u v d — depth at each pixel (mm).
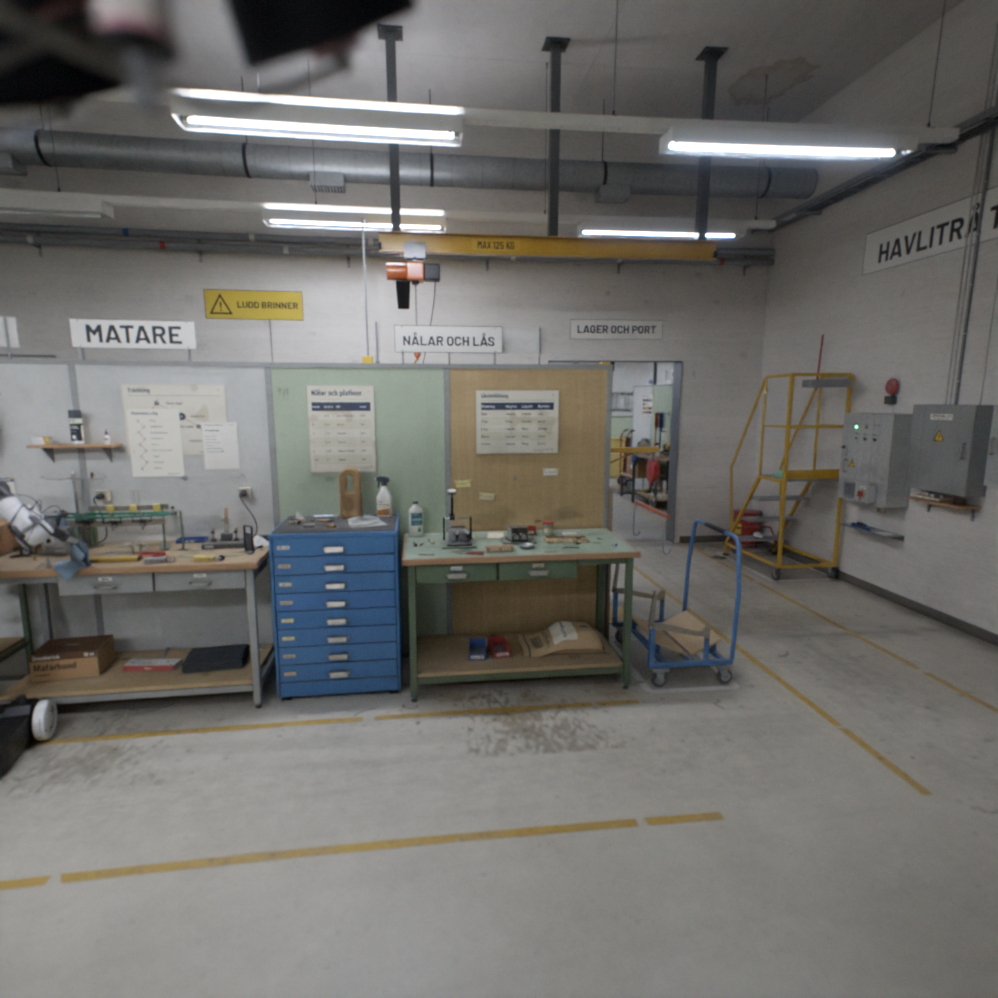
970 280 4756
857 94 5946
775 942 2123
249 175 5933
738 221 5981
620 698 3785
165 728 3471
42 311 6525
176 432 3956
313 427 4056
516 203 6926
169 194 6495
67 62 945
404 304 5427
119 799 2872
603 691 3874
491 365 4139
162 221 6526
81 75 960
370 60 5546
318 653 3731
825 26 5110
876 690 3910
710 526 4242
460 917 2212
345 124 3536
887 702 3760
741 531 7521
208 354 6782
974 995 1960
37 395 3835
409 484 4200
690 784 2957
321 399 4034
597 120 3765
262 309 6772
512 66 5638
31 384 3822
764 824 2690
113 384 3876
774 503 7367
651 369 14341
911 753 3232
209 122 3582
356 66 5646
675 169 6325
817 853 2527
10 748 3079
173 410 3933
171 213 6524
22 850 2569
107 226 6473
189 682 3638
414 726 3467
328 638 3723
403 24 5022
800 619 5134
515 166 6122
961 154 4857
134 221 6495
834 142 3892
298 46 780
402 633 4362
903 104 5408
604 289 7196
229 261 6662
